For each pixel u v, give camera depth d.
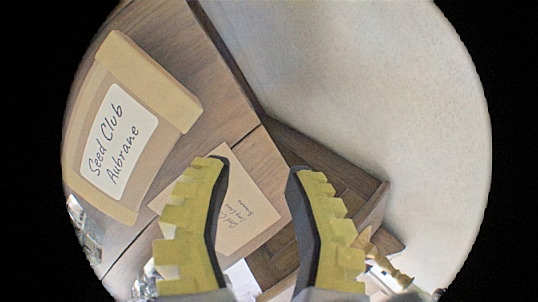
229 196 0.196
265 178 0.214
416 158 0.239
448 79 0.109
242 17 0.377
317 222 0.065
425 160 0.220
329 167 0.468
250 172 0.198
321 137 0.545
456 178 0.161
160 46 0.097
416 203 0.299
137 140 0.087
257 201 0.223
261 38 0.398
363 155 0.400
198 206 0.058
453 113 0.126
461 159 0.140
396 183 0.338
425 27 0.093
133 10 0.063
